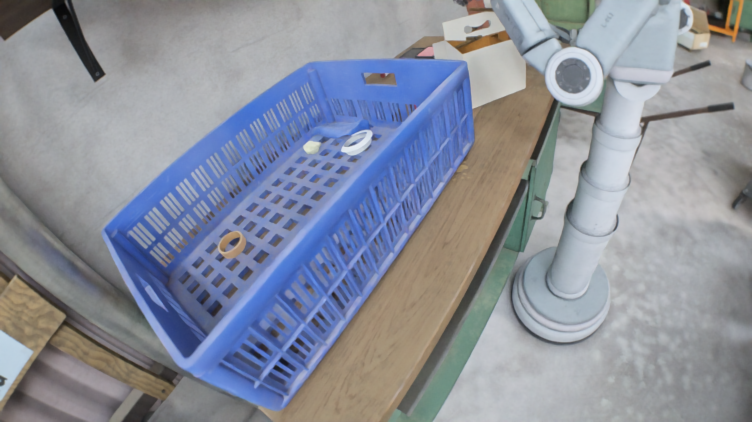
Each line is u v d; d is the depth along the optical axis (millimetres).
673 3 309
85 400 583
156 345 641
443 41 687
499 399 976
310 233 321
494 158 607
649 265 1111
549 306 1012
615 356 933
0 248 337
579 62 344
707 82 1861
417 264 486
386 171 414
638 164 1499
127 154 584
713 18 2398
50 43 371
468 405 993
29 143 398
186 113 672
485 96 742
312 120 802
